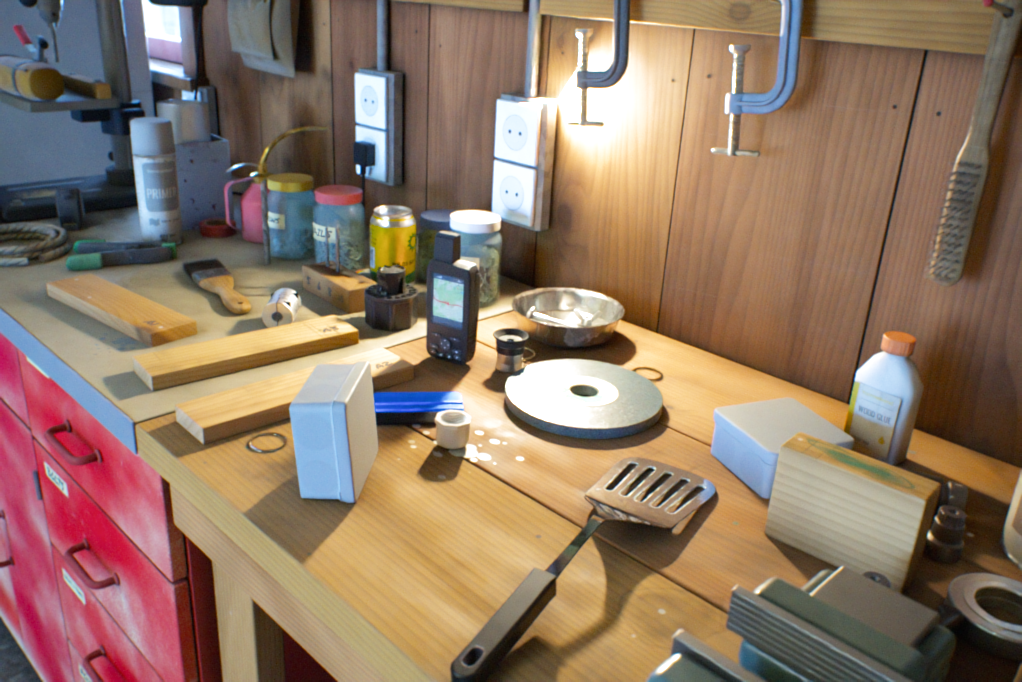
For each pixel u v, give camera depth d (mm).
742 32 1011
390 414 946
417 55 1448
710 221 1122
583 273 1299
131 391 978
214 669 1097
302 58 1684
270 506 785
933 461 921
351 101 1606
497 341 1063
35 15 1814
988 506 844
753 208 1075
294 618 800
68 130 1926
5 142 1847
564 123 1258
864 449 913
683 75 1102
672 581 719
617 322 1150
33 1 1439
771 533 776
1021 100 845
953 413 960
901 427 884
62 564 1360
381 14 1461
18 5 1788
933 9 861
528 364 1104
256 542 760
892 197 953
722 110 1074
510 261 1405
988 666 641
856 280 1003
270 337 1089
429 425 939
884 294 984
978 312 917
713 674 431
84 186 1705
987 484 882
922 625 499
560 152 1276
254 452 869
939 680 504
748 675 428
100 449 1089
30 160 1891
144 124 1388
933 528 759
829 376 1055
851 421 918
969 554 770
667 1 1069
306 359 1080
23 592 1616
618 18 1086
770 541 773
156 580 1053
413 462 867
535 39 1238
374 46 1522
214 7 1874
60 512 1296
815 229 1024
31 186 1679
